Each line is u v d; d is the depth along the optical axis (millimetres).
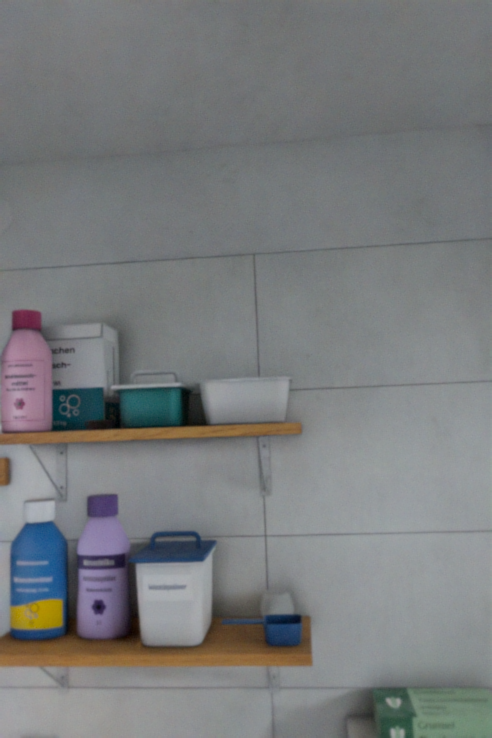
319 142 1273
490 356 1186
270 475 1205
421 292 1212
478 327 1194
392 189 1247
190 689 1179
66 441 1048
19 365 1090
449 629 1143
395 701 1062
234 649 1007
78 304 1281
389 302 1216
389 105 1146
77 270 1289
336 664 1157
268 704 1162
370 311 1218
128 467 1235
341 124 1211
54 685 1205
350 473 1190
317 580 1176
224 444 1220
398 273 1220
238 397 1066
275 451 1209
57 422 1152
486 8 885
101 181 1312
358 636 1158
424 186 1241
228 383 1066
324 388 1214
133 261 1278
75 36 912
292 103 1125
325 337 1222
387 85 1077
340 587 1170
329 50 970
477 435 1174
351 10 878
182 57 974
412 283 1216
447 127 1240
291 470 1202
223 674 1175
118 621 1083
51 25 886
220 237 1273
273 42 945
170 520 1216
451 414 1182
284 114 1164
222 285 1254
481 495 1162
